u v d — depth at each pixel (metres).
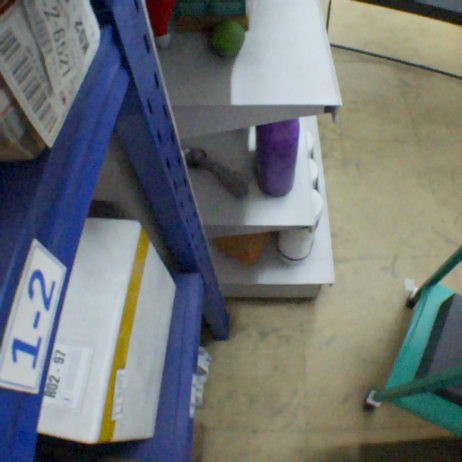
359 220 1.479
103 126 0.283
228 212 0.877
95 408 0.364
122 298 0.441
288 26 0.669
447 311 0.953
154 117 0.412
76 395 0.369
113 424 0.397
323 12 2.379
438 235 1.419
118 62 0.306
